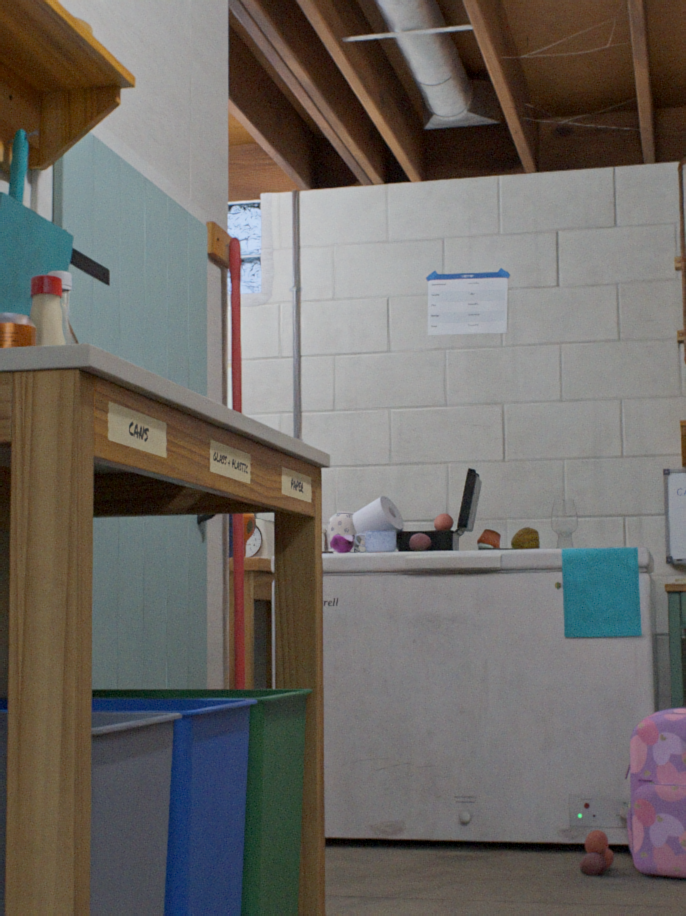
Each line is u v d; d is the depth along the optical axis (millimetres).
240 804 1769
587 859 3781
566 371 5057
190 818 1593
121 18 2708
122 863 1401
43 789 1270
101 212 2493
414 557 4303
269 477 1890
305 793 2086
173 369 2820
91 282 2440
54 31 2067
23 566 1295
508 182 5168
